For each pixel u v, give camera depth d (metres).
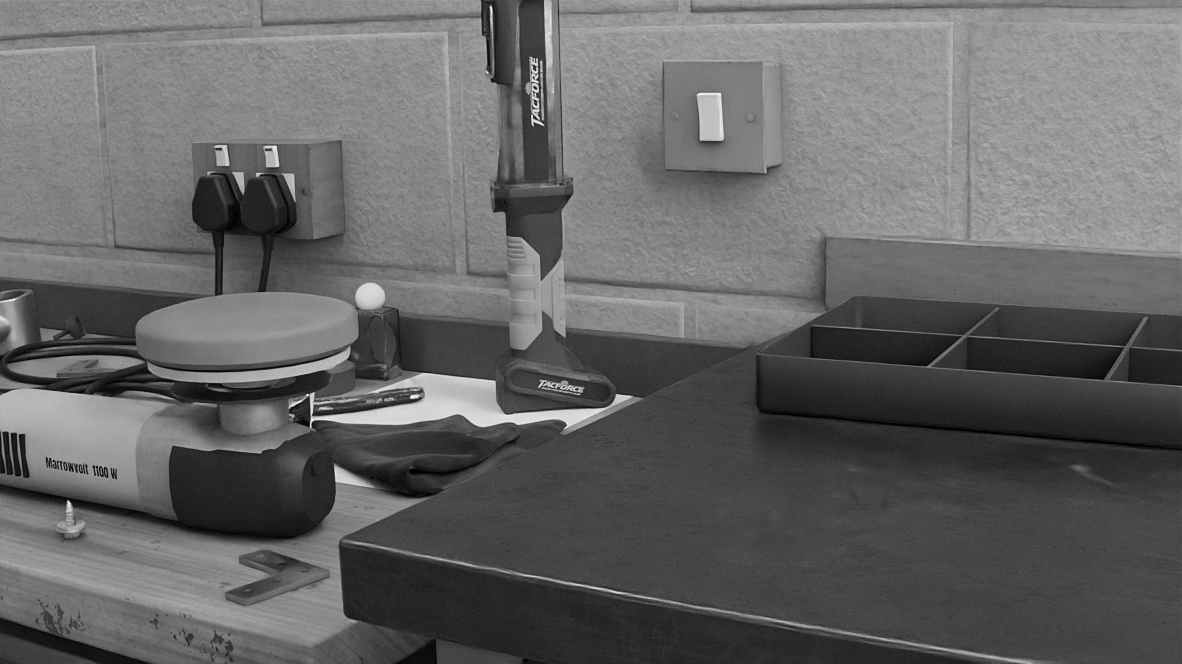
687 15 1.225
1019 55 1.097
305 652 0.787
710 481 0.771
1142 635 0.561
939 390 0.848
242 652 0.811
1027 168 1.110
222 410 0.939
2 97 1.652
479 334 1.343
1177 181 1.057
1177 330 0.973
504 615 0.659
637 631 0.626
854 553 0.662
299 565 0.885
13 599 0.907
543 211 1.207
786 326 1.231
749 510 0.725
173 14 1.499
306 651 0.786
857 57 1.160
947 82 1.129
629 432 0.866
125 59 1.544
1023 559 0.647
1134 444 0.806
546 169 1.202
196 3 1.481
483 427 1.117
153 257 1.575
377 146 1.401
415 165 1.384
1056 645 0.556
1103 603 0.594
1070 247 1.095
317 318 0.911
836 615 0.594
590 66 1.276
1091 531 0.678
